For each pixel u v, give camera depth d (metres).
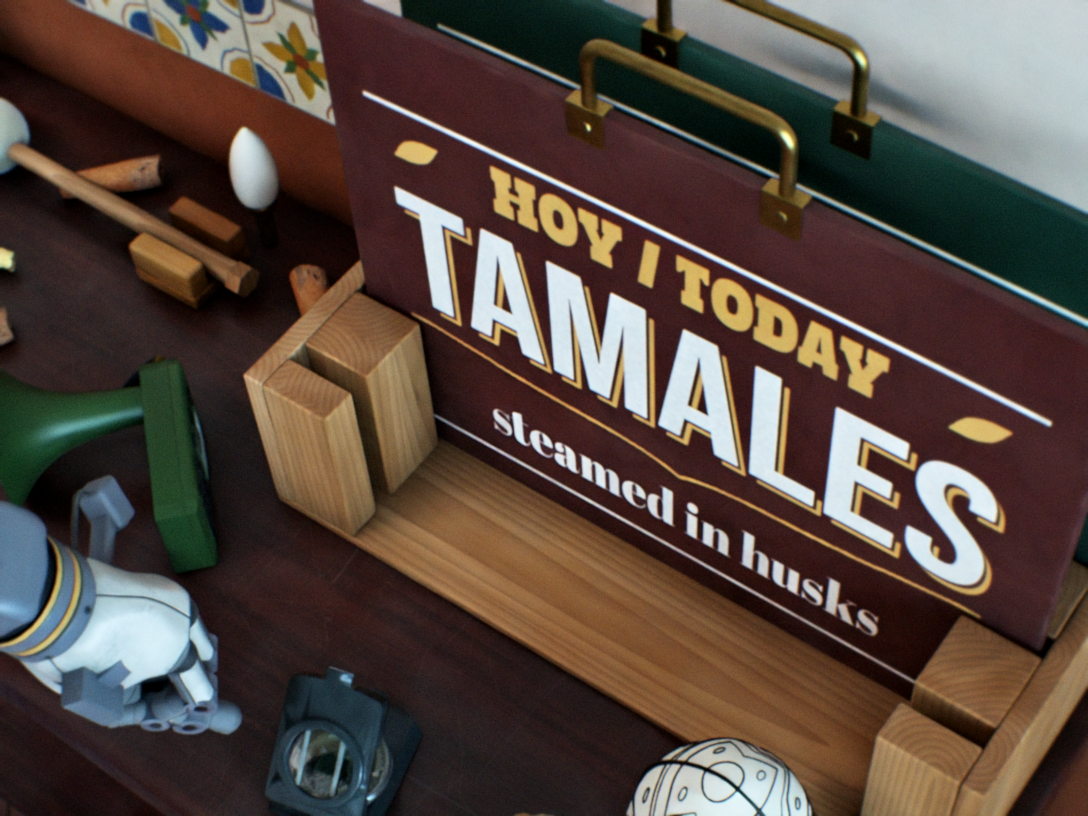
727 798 0.940
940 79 0.911
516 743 1.119
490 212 1.008
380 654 1.160
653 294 0.969
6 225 1.394
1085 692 1.109
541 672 1.145
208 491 1.215
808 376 0.936
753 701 1.114
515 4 0.971
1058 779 1.081
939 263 0.822
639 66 0.845
